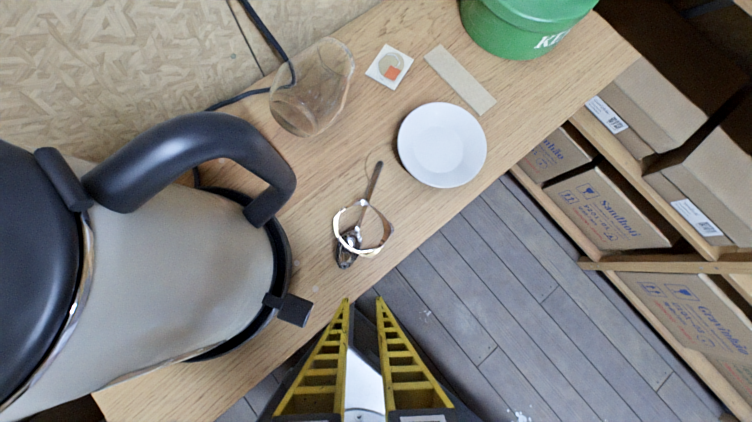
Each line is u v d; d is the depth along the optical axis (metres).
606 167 0.968
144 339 0.140
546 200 1.230
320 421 0.099
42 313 0.095
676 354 1.247
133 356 0.140
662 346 1.251
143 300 0.131
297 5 0.310
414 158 0.336
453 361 1.190
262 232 0.274
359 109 0.356
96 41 0.217
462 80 0.369
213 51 0.287
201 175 0.328
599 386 1.203
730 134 0.746
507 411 1.164
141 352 0.143
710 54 0.795
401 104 0.361
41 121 0.236
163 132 0.122
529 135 0.362
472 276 1.266
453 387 1.170
